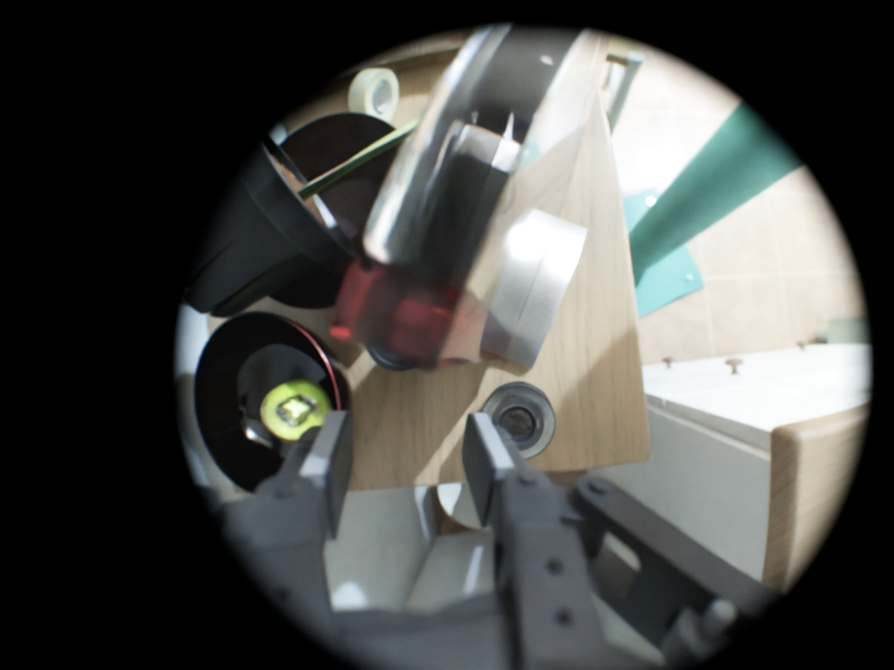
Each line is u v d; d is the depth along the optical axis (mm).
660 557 59
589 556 78
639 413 286
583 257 279
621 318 282
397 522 722
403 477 288
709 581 53
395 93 258
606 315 282
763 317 1036
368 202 274
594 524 75
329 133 237
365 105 230
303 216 164
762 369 556
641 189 1017
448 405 285
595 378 284
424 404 285
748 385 418
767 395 337
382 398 285
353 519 544
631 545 65
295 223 164
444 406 285
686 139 1007
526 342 264
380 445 287
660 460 421
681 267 1017
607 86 993
